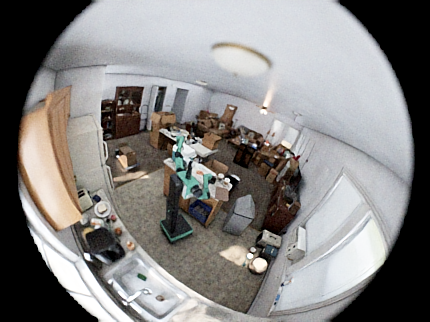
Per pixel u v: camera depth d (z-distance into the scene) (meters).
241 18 0.176
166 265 1.369
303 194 2.433
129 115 3.925
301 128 6.179
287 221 2.151
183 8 0.152
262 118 7.242
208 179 1.771
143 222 1.887
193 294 0.614
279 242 1.947
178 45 0.489
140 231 1.708
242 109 7.700
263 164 4.653
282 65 0.401
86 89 0.924
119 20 0.135
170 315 0.354
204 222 2.176
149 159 3.556
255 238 2.271
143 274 0.720
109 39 0.259
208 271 1.475
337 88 0.274
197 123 5.701
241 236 2.263
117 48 0.433
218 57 0.455
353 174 0.917
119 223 0.955
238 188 3.676
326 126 1.301
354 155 0.999
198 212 2.159
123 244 0.790
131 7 0.091
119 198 2.063
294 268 1.013
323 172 1.899
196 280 1.283
